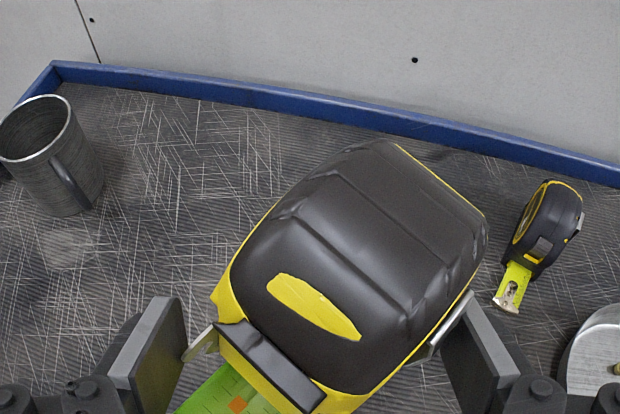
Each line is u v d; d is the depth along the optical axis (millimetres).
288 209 99
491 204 408
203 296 352
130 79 470
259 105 463
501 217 400
